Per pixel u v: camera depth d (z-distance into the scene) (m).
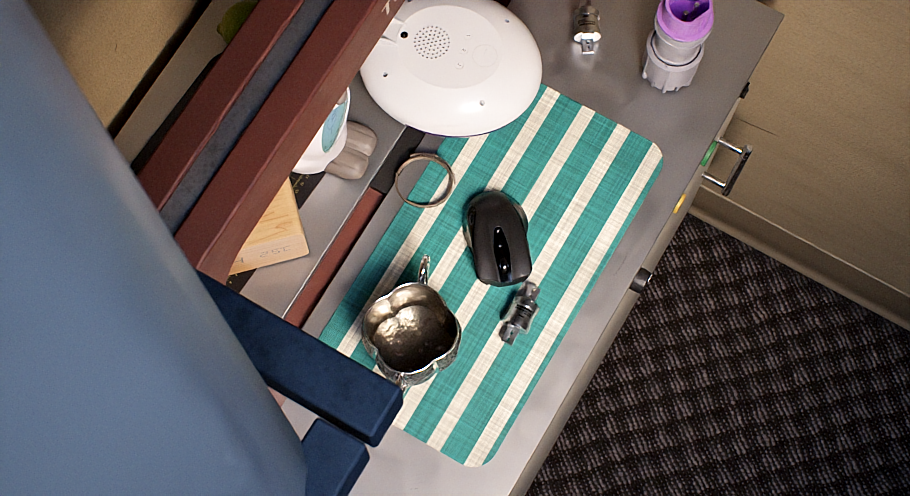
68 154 0.224
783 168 2.022
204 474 0.386
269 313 0.588
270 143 1.016
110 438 0.296
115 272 0.257
